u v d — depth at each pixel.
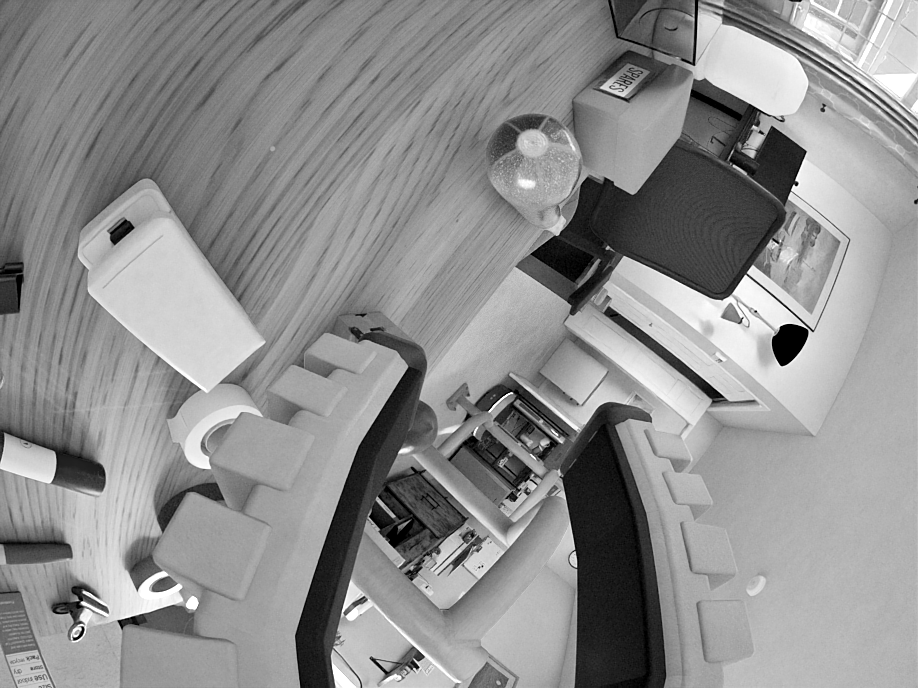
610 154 0.274
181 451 0.177
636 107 0.221
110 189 0.077
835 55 0.874
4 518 0.072
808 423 1.759
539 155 0.145
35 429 0.085
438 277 0.284
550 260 1.371
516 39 0.162
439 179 0.210
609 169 0.295
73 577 0.126
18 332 0.066
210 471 0.209
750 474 2.334
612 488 0.056
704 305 2.162
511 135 0.146
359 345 0.060
